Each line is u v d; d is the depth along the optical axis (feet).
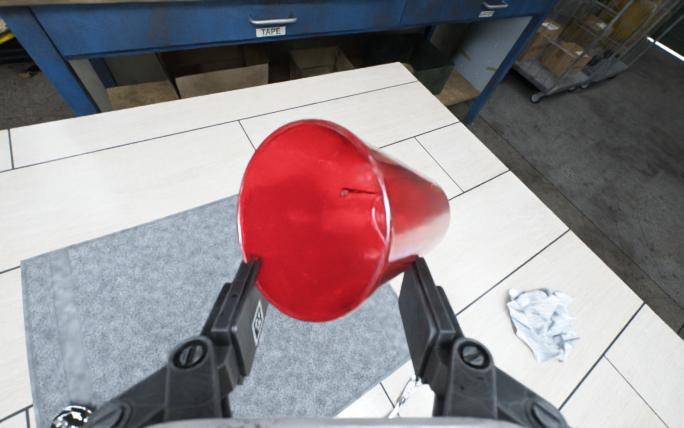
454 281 1.817
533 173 6.348
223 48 3.985
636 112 8.987
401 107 2.695
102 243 1.509
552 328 1.705
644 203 6.561
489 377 0.260
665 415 1.625
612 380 1.674
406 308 0.397
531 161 6.568
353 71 2.858
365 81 2.806
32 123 4.535
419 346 0.336
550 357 1.615
